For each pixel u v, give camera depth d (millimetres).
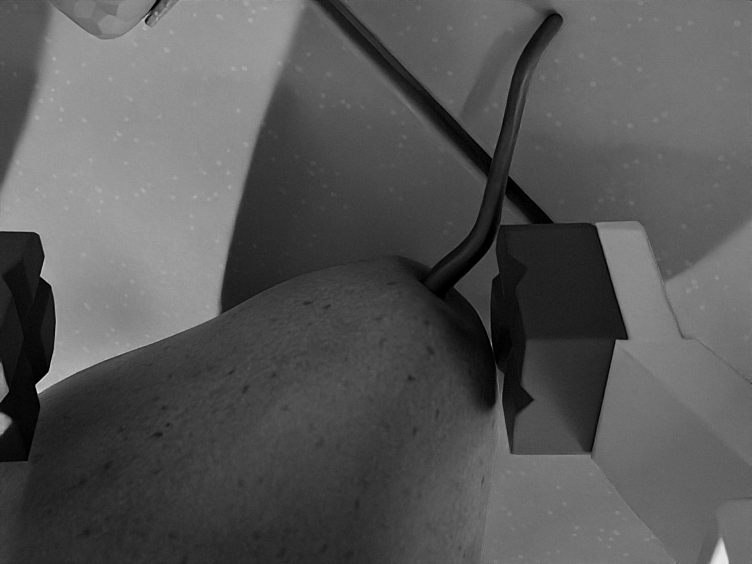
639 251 110
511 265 111
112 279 148
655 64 118
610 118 122
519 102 117
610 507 142
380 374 108
